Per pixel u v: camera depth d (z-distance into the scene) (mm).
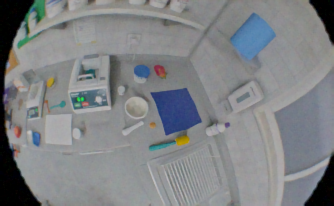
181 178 511
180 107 735
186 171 543
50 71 410
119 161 1106
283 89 312
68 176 631
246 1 330
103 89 441
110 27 449
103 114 513
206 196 458
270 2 197
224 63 627
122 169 1068
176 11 392
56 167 574
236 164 574
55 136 304
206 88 811
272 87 369
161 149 556
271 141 414
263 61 390
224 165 646
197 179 506
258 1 262
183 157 547
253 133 482
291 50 223
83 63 436
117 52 644
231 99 525
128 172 1079
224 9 495
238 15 428
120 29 492
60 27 221
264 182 337
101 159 1013
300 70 203
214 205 538
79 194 569
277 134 410
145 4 326
